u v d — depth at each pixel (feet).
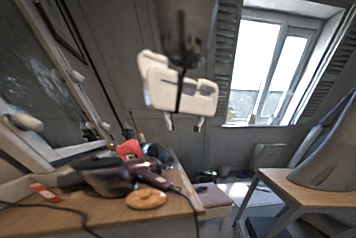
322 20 4.246
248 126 6.115
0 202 0.770
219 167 7.002
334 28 4.136
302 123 6.133
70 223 0.688
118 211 0.783
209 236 3.398
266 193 5.536
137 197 0.830
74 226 0.670
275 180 1.607
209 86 0.916
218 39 3.604
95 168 0.693
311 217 3.396
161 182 0.964
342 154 1.121
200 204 0.849
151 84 0.763
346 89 5.712
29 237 0.667
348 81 5.470
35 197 0.954
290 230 3.567
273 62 4.843
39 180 1.032
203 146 4.999
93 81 2.813
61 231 0.679
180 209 0.796
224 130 6.116
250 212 4.337
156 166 1.179
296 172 1.503
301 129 6.888
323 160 1.239
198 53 0.720
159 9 0.602
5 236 0.624
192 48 0.690
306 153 7.330
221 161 7.557
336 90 5.664
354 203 1.112
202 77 3.405
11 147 0.820
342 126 1.091
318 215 3.210
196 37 0.660
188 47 0.687
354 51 4.355
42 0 1.752
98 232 0.845
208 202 2.473
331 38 4.263
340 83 5.471
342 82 5.456
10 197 0.862
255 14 3.894
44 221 0.705
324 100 5.458
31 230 0.643
